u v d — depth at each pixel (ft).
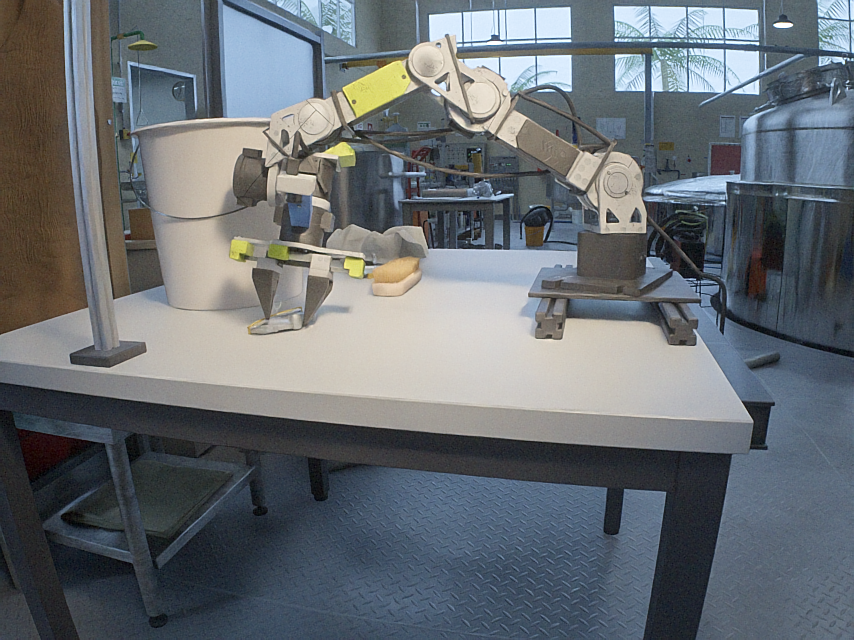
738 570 4.188
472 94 2.194
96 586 4.139
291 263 2.355
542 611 3.945
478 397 1.555
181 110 27.414
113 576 4.278
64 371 1.876
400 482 5.829
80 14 1.654
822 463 5.705
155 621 3.773
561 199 30.620
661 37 34.917
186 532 4.086
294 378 1.735
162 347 2.093
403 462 1.645
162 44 17.583
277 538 4.887
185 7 18.475
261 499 5.214
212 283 2.646
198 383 1.725
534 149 2.286
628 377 1.670
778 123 10.389
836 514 4.757
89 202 1.802
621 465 1.482
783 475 5.546
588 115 37.186
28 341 2.222
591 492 5.510
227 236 2.592
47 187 3.766
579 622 3.810
